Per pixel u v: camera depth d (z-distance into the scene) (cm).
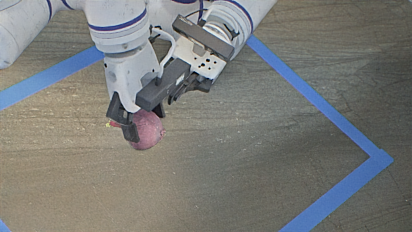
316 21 197.7
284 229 156.7
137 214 149.2
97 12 126.6
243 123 170.4
